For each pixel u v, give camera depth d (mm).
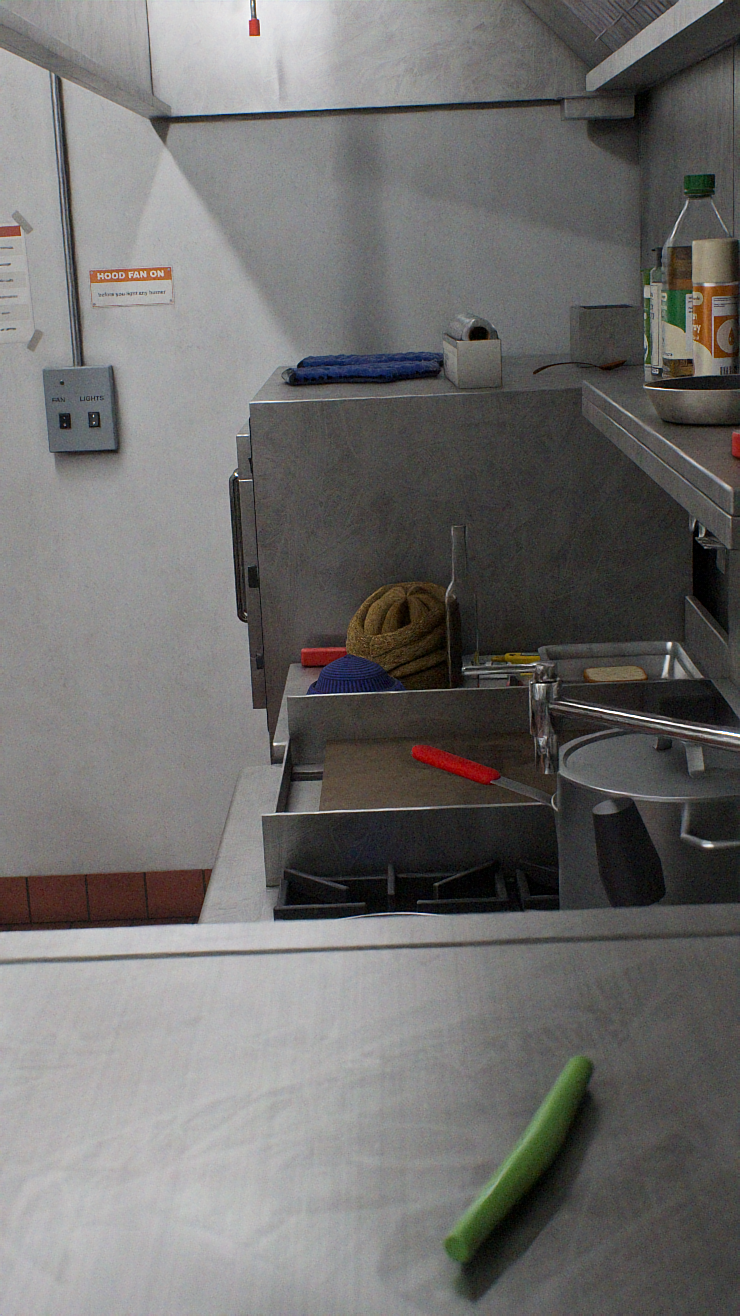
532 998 467
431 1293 340
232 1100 419
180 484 4385
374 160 4205
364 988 478
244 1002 473
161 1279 348
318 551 3431
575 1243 354
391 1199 373
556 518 3414
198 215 4237
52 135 4197
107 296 4280
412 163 4206
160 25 4110
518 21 4103
